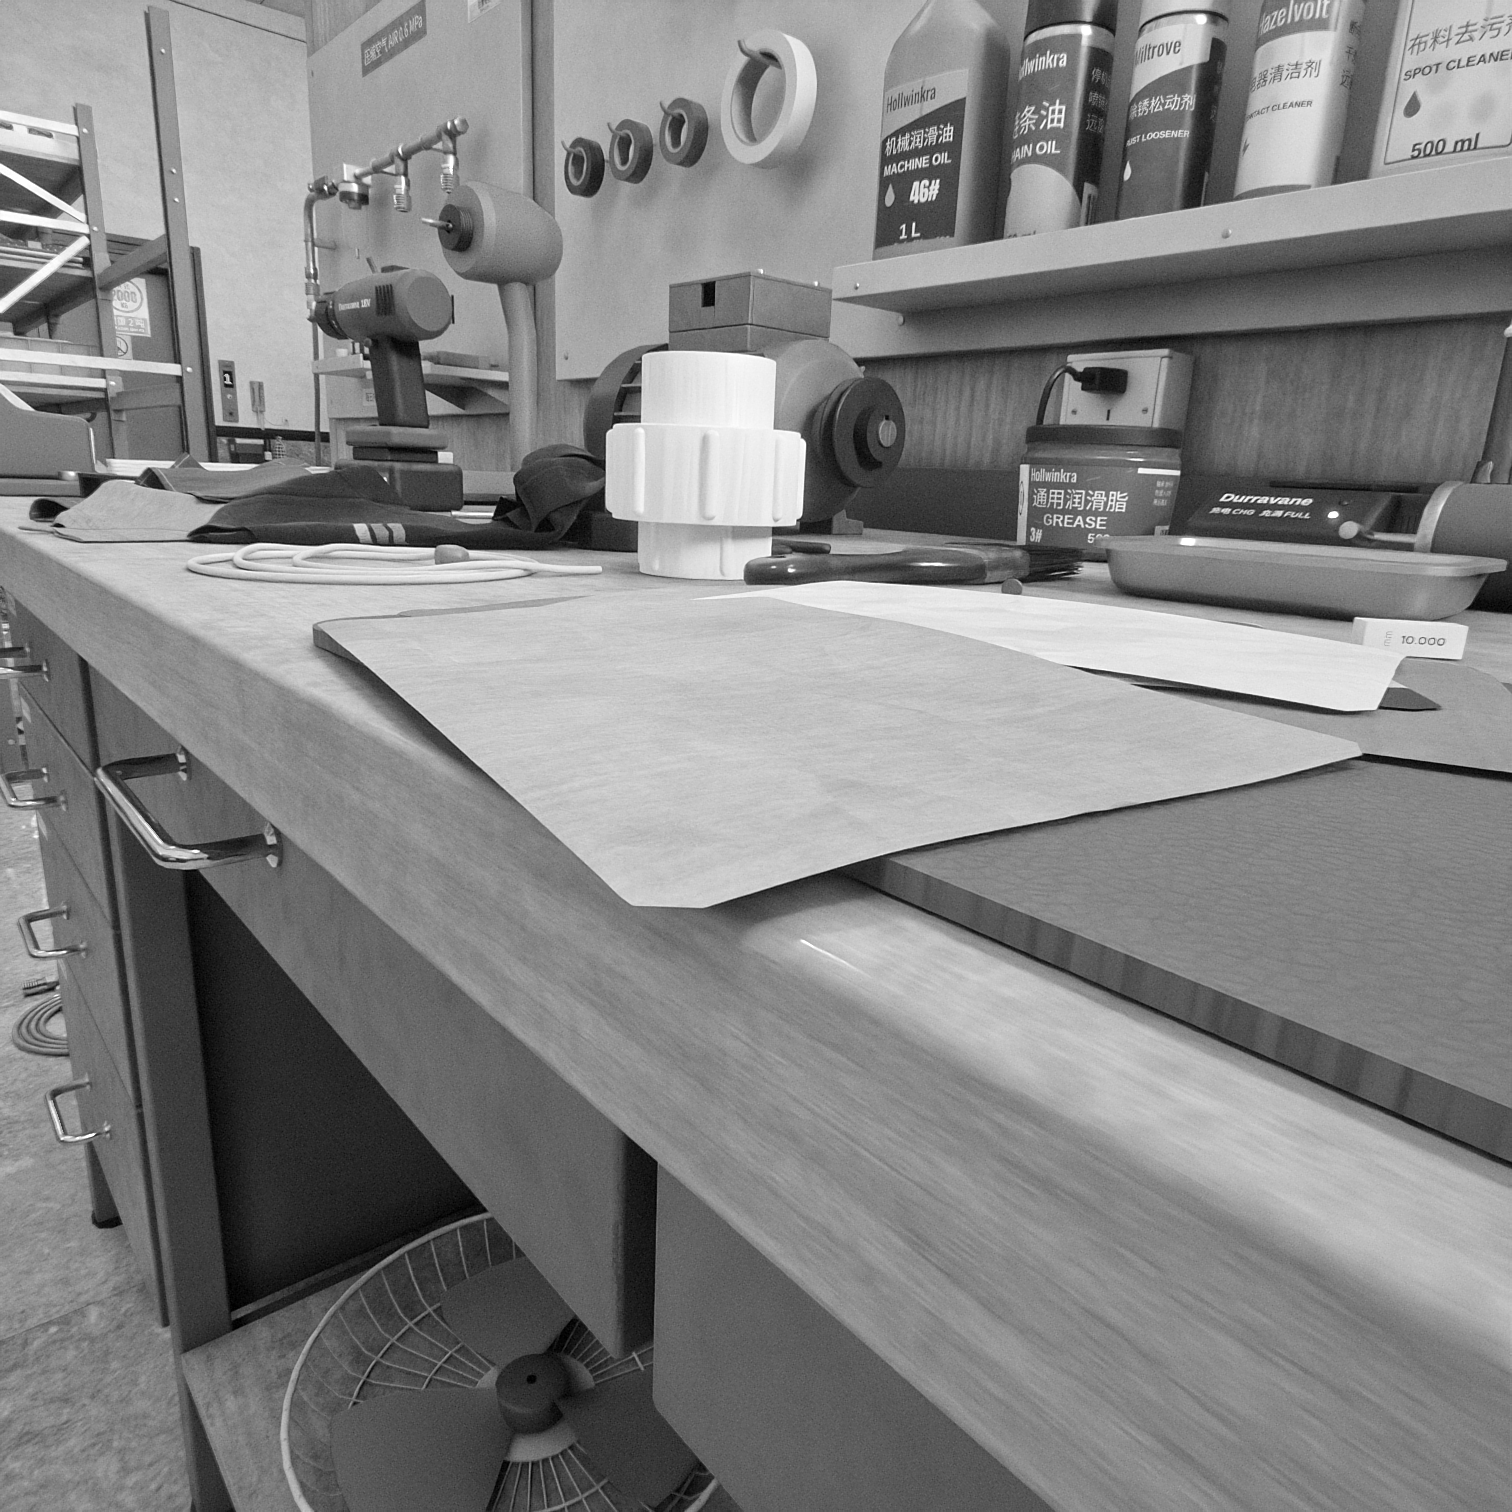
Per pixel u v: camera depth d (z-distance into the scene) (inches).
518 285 48.18
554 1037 5.82
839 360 31.35
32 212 169.46
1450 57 22.27
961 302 34.90
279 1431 30.85
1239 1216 2.84
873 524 40.49
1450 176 21.89
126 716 24.27
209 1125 32.36
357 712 7.70
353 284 36.95
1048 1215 3.33
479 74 58.10
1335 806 5.73
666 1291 8.78
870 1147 3.94
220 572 15.32
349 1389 32.34
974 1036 3.56
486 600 14.18
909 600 13.08
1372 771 6.51
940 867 4.56
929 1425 6.51
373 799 7.50
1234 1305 2.88
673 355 17.34
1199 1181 2.93
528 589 15.64
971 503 36.85
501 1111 10.90
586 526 23.45
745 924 4.40
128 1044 31.91
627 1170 9.21
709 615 10.91
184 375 113.65
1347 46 24.31
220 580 15.07
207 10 274.15
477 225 45.47
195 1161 32.27
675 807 5.13
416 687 7.50
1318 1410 2.74
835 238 39.78
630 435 17.59
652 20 46.17
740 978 4.42
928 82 32.16
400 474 36.31
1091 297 32.20
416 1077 12.71
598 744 6.17
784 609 11.42
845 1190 4.08
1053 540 27.10
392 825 7.28
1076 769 6.03
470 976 6.60
